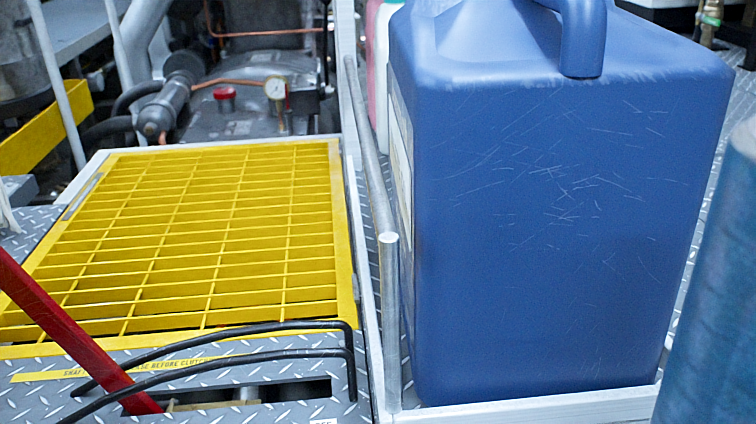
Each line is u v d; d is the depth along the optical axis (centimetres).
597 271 47.0
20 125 136.7
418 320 50.4
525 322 49.1
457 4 53.0
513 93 39.3
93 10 308.1
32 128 129.9
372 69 113.6
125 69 187.5
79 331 55.7
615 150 41.8
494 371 51.6
